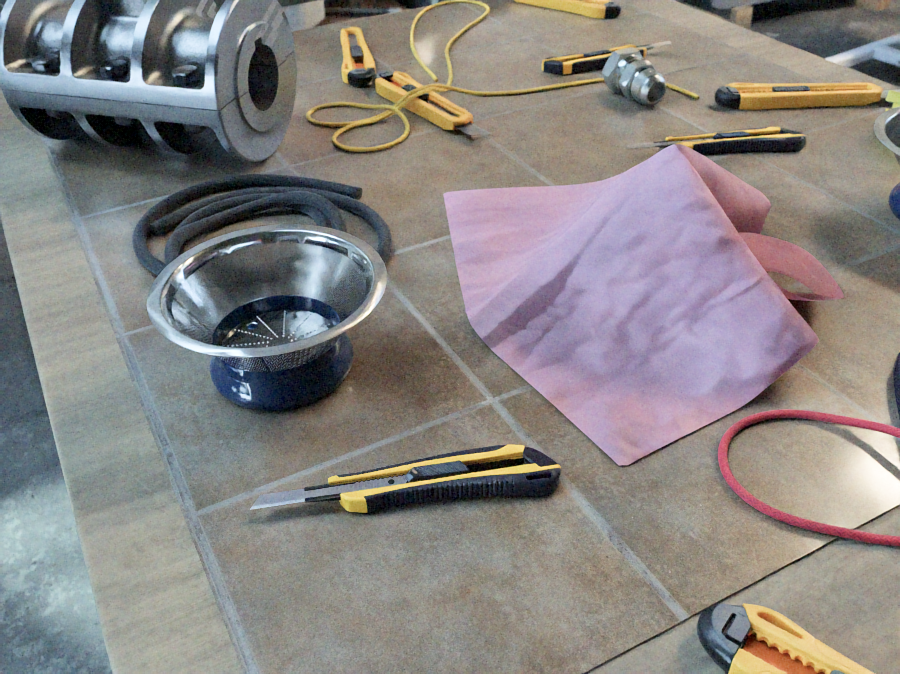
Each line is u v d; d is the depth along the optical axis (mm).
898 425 500
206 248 553
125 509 468
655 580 420
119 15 760
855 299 600
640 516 452
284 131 822
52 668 1291
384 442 501
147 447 505
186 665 392
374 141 825
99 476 488
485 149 805
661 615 404
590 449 492
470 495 462
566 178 754
